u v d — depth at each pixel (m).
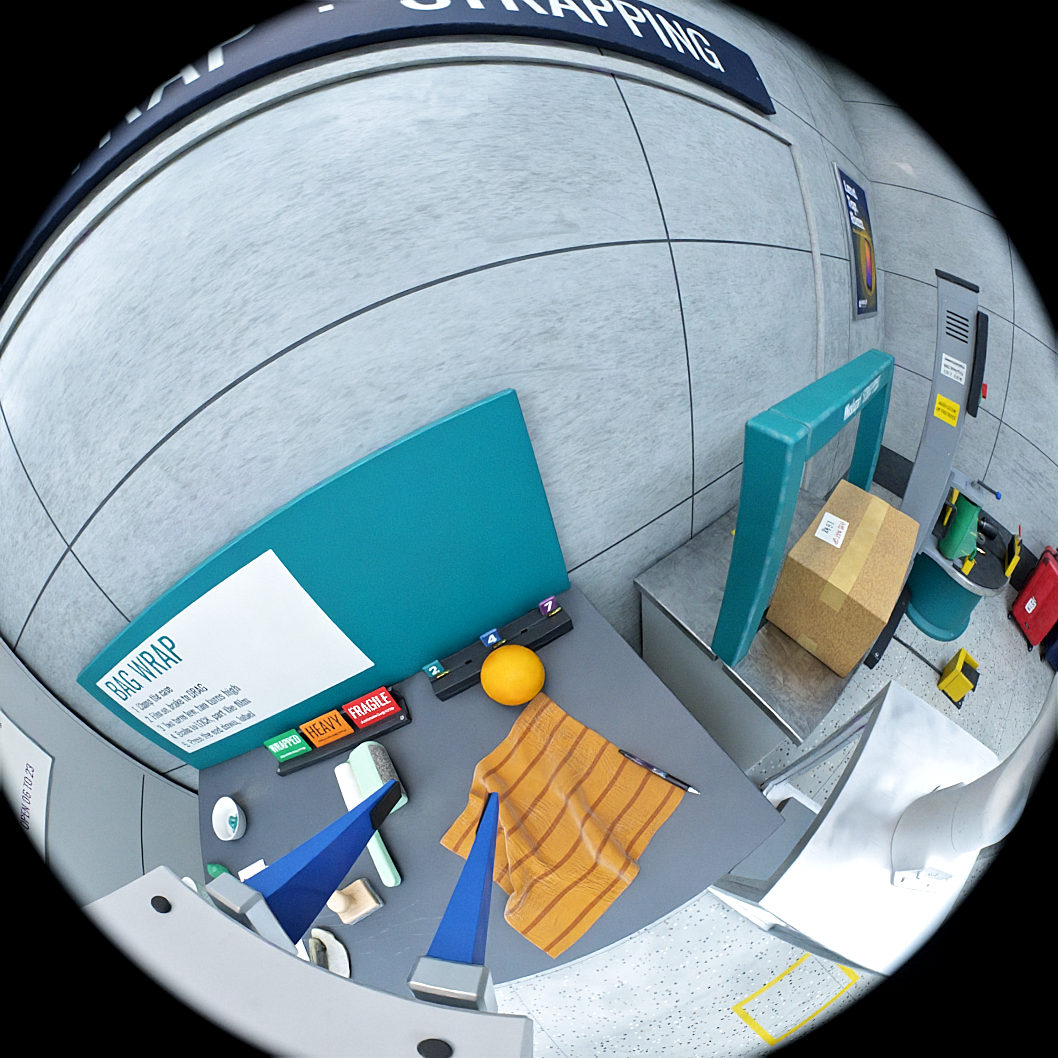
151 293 0.207
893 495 1.566
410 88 0.190
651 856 0.332
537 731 0.533
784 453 0.319
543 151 0.321
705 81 0.226
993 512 0.738
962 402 0.365
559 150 0.326
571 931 0.268
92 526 0.281
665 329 0.575
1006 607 0.586
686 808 0.370
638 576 0.867
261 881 0.051
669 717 0.487
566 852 0.369
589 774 0.456
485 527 0.580
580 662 0.611
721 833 0.322
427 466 0.487
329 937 0.257
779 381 0.806
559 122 0.291
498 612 0.689
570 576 0.789
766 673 0.576
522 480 0.566
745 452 0.375
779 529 0.384
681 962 0.472
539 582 0.696
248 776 0.536
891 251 0.728
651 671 0.557
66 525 0.243
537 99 0.254
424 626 0.627
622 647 0.609
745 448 0.373
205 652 0.443
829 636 0.499
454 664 0.637
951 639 0.784
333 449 0.452
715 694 0.749
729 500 0.948
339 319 0.368
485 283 0.421
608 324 0.528
